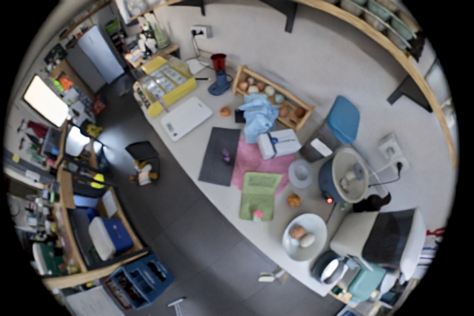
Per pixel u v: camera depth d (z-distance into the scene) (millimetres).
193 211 1224
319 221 342
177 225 1167
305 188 433
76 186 782
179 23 656
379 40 57
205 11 453
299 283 833
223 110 582
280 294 801
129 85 2197
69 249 246
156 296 533
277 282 876
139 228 1138
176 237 1116
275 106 505
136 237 999
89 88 2096
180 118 556
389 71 138
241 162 484
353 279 209
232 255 1039
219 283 910
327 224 371
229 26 472
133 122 1725
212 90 606
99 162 1437
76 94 1356
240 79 547
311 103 503
